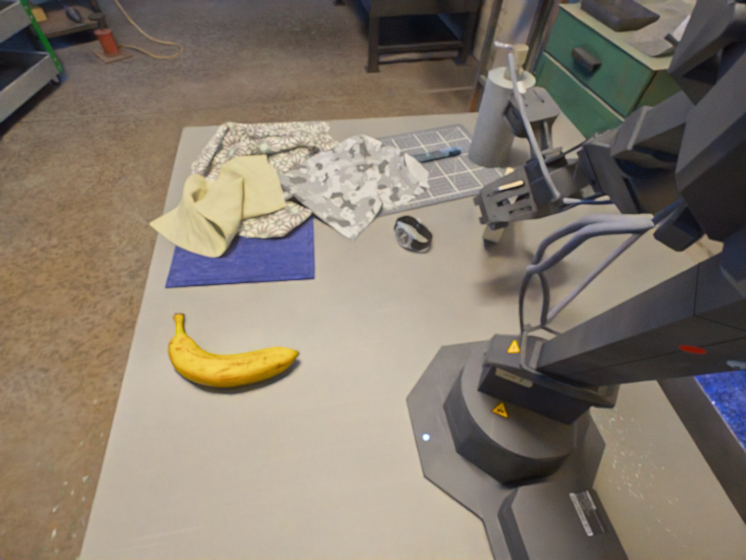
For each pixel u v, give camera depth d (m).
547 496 0.367
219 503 0.404
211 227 0.607
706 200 0.111
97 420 1.142
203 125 2.106
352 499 0.410
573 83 1.286
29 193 1.730
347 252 0.623
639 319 0.167
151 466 0.424
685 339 0.152
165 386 0.478
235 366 0.457
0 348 1.273
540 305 0.571
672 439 0.459
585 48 1.224
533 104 0.449
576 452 0.436
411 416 0.455
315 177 0.707
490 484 0.414
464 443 0.407
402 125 0.858
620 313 0.188
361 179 0.699
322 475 0.423
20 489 1.031
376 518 0.400
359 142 0.742
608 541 0.347
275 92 2.349
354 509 0.404
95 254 1.528
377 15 2.317
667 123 0.208
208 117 2.156
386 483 0.420
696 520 0.409
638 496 0.421
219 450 0.435
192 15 3.028
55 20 2.556
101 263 1.501
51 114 2.119
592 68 1.209
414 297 0.572
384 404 0.473
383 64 2.624
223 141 0.780
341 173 0.704
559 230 0.187
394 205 0.688
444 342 0.528
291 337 0.525
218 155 0.736
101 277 1.460
